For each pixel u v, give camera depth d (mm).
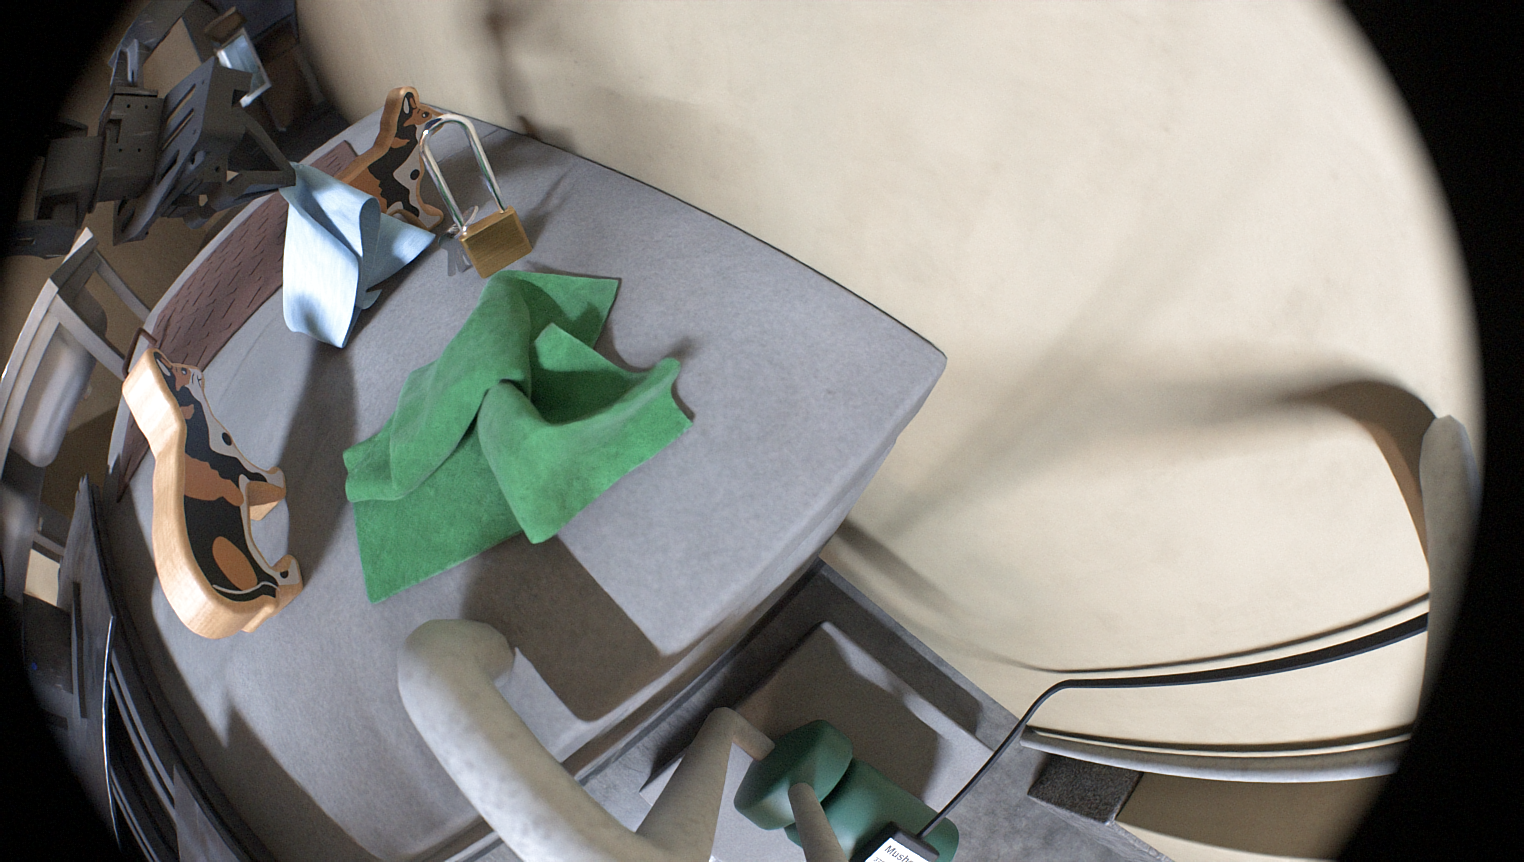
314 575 164
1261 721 129
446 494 181
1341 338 52
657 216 279
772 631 657
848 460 190
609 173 314
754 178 242
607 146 320
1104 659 280
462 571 169
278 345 252
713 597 164
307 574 164
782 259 252
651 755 561
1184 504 153
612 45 221
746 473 189
